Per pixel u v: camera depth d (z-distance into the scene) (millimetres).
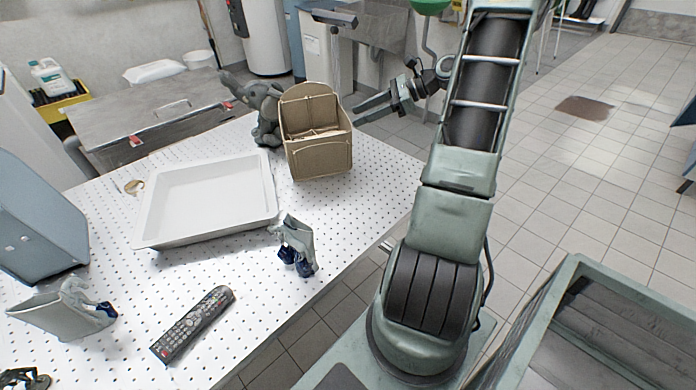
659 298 374
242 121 1230
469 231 365
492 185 368
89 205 891
